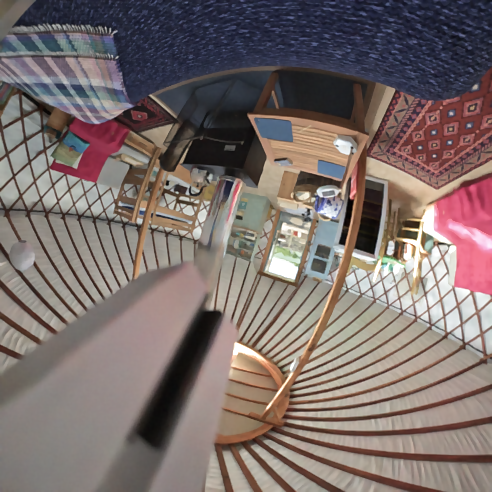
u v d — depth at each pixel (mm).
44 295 811
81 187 2079
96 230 2514
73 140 976
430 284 1797
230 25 122
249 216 4042
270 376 2023
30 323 467
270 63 234
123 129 1440
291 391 1579
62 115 731
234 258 4888
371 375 1306
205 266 1104
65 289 1179
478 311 589
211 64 245
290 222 6742
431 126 413
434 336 1221
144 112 1242
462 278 726
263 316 3409
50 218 1472
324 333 2648
